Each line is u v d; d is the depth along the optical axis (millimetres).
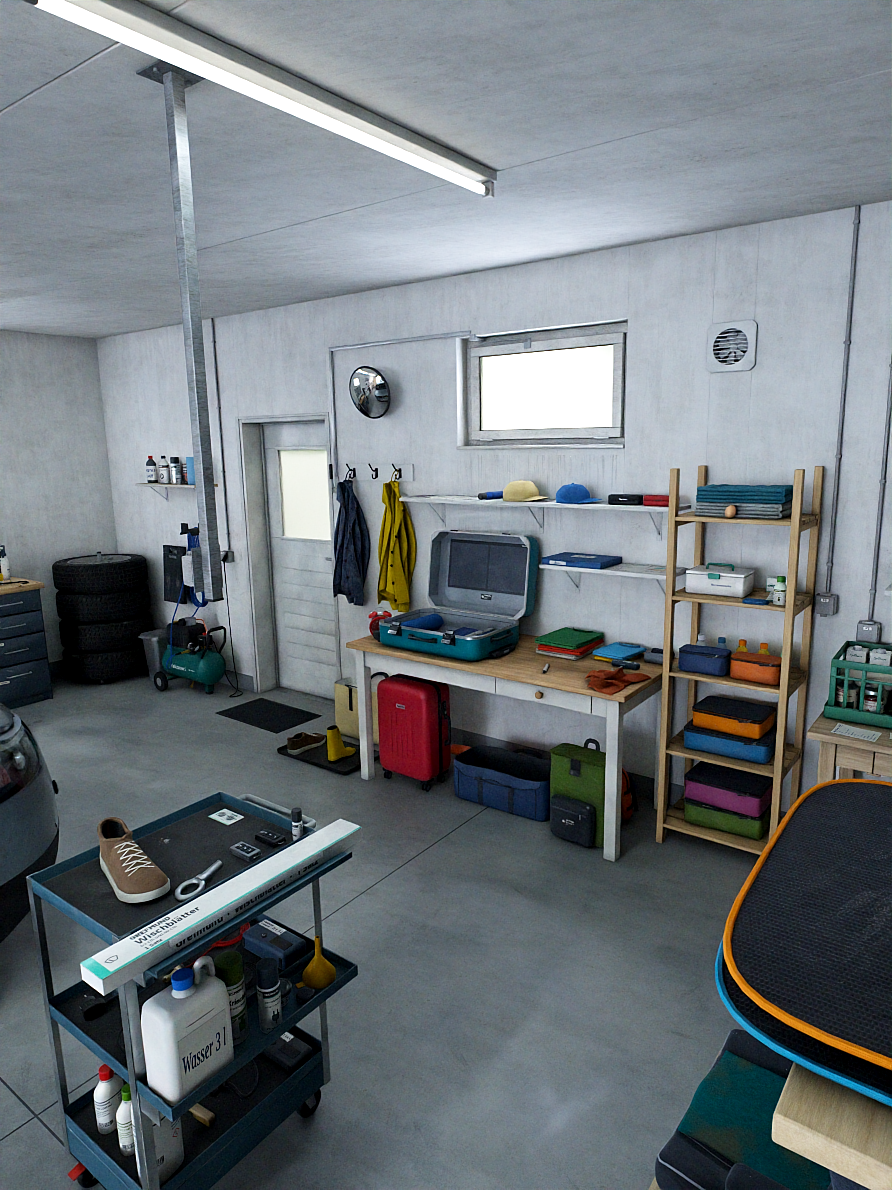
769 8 1590
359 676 4145
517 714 4375
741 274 3281
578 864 3369
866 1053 445
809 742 3438
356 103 2007
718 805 3409
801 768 3478
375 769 4387
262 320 5078
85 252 3487
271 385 5131
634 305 3580
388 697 4111
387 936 2901
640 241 3476
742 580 3219
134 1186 1710
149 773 4386
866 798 760
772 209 3014
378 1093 2200
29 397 5913
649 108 2069
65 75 1824
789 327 3205
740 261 3275
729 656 3321
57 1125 2111
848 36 1707
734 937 553
